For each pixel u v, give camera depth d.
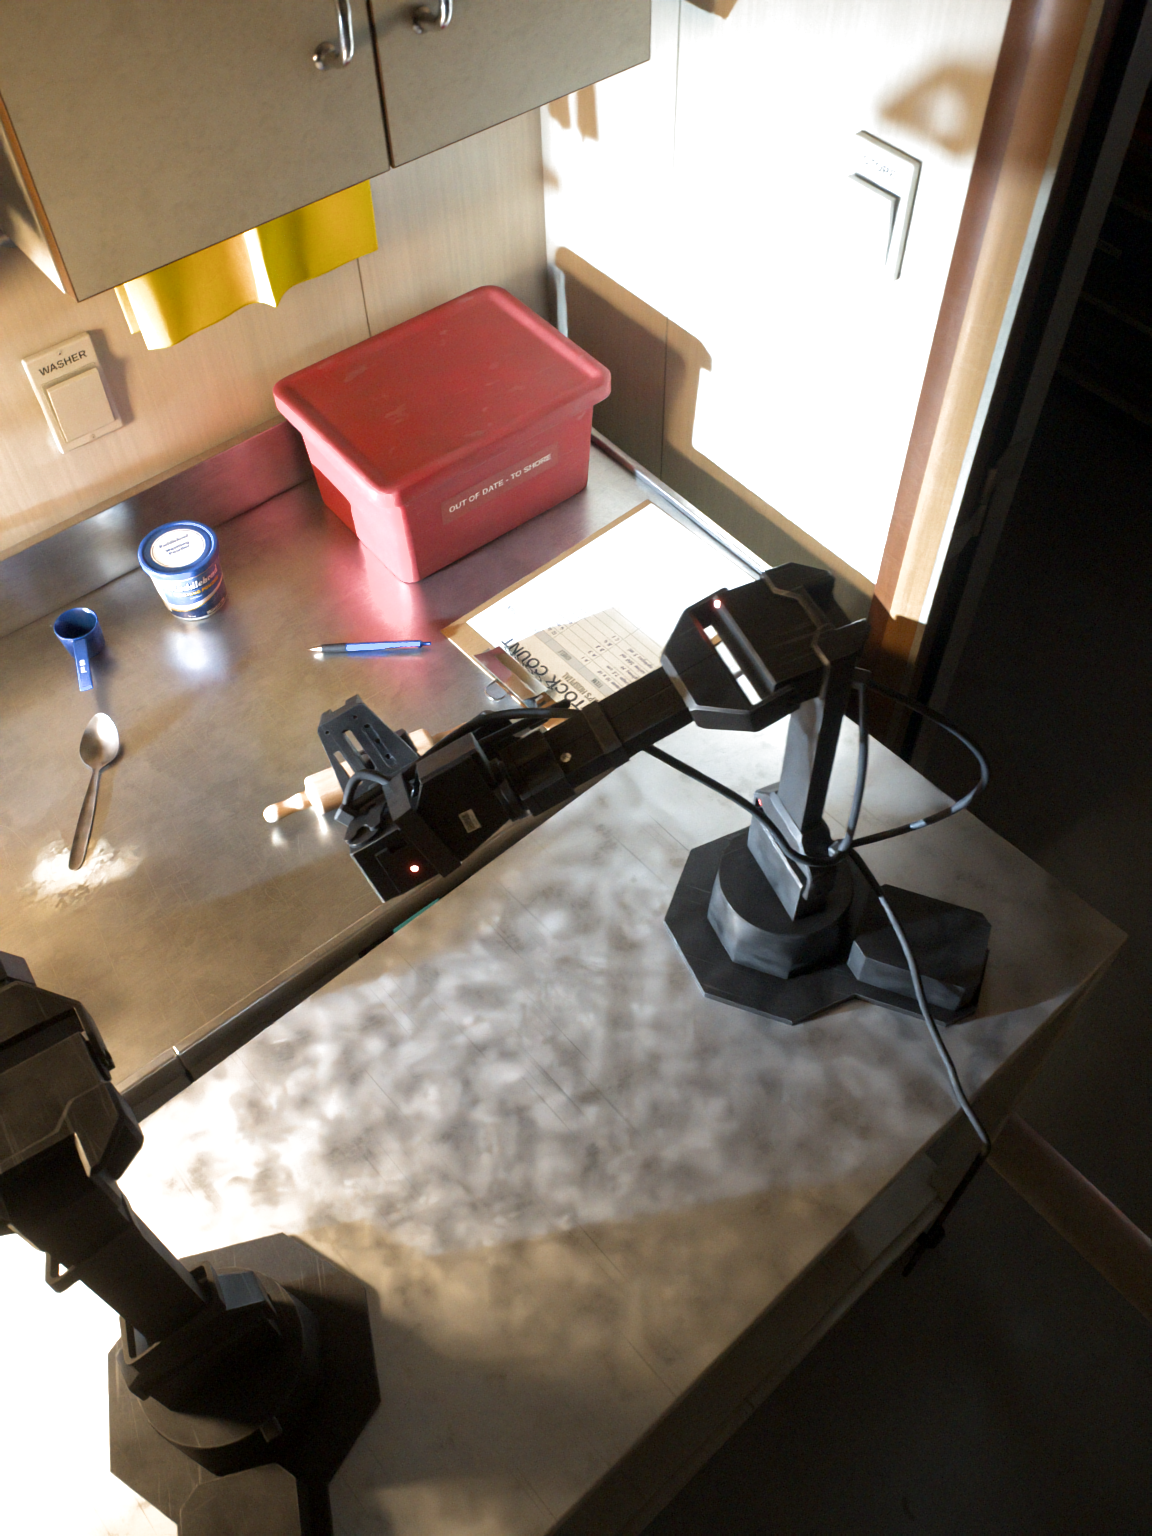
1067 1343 1.900
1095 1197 2.022
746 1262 1.068
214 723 1.432
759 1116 1.142
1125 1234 1.989
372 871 0.888
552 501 1.619
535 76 1.166
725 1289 1.056
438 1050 1.182
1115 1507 1.776
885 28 1.125
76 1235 0.700
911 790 1.347
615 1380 1.016
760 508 1.646
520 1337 1.036
